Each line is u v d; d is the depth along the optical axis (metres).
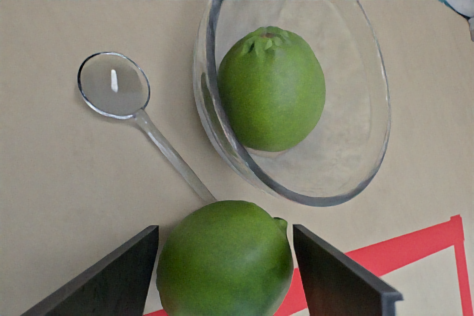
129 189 0.140
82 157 0.130
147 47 0.153
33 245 0.116
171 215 0.150
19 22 0.122
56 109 0.126
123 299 0.081
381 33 0.293
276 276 0.103
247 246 0.102
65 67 0.130
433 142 0.331
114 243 0.133
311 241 0.097
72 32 0.133
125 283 0.083
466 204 0.363
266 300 0.100
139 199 0.142
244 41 0.119
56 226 0.121
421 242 0.289
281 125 0.120
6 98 0.117
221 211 0.115
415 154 0.304
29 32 0.124
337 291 0.075
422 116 0.323
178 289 0.102
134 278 0.091
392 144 0.280
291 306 0.187
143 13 0.154
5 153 0.115
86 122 0.132
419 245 0.286
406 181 0.287
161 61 0.156
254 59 0.113
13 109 0.118
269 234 0.108
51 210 0.121
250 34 0.118
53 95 0.126
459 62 0.406
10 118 0.117
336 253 0.080
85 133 0.132
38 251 0.117
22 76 0.121
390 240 0.259
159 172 0.149
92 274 0.064
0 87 0.116
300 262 0.112
